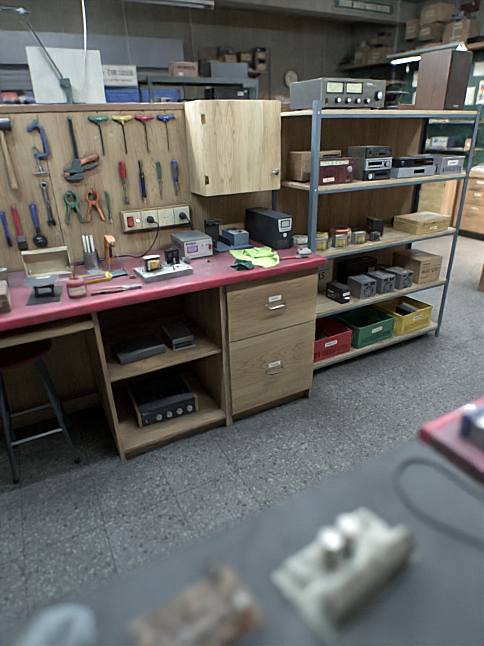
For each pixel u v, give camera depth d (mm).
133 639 512
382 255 3031
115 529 1645
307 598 551
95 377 2329
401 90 6514
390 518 665
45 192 1862
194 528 1643
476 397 2376
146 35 5749
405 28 6186
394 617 528
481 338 3021
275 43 6623
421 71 2406
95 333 1667
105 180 1971
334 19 6785
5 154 1715
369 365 2723
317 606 541
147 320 2329
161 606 546
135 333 2189
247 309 1950
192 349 2017
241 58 6282
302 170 2225
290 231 2133
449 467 760
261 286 1939
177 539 1600
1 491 1829
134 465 1962
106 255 1972
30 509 1739
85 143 1872
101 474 1913
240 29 6296
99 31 5476
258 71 6374
